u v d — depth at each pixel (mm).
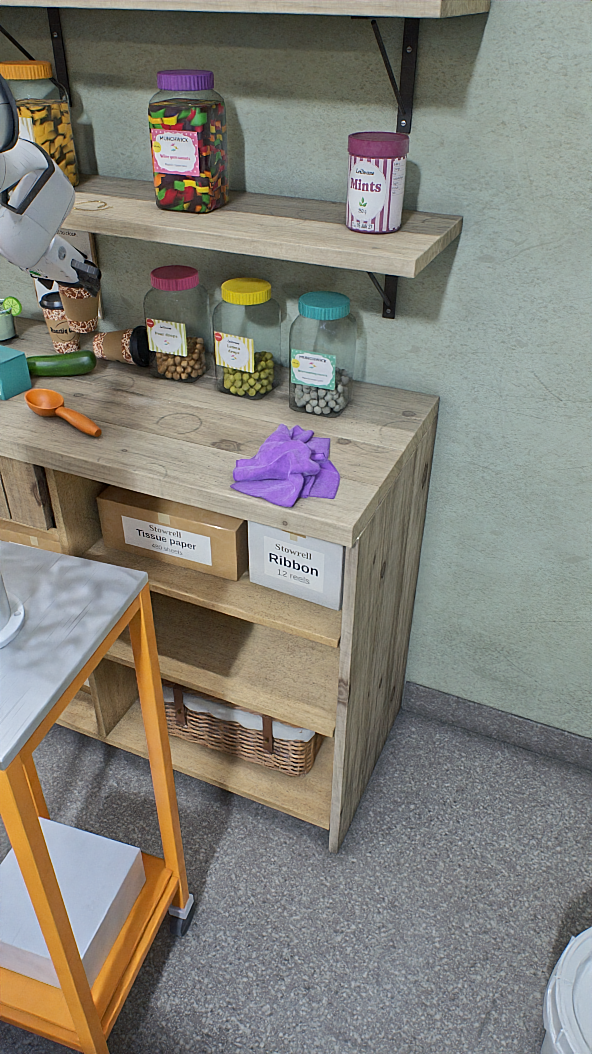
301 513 1196
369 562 1317
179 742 1831
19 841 890
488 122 1254
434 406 1511
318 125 1363
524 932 1574
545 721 1884
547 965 1522
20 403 1492
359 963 1521
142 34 1403
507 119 1241
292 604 1447
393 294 1462
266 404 1499
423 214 1345
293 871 1676
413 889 1646
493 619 1784
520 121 1235
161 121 1263
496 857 1708
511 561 1680
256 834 1748
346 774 1583
